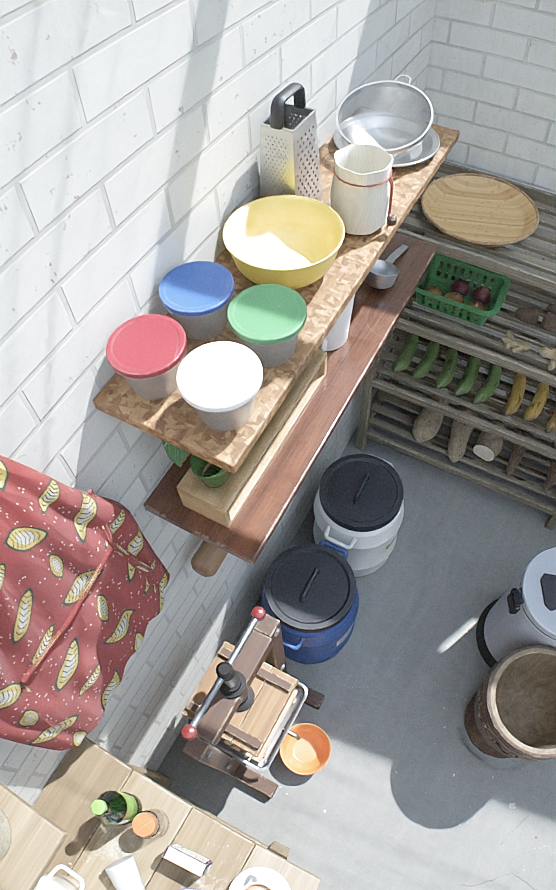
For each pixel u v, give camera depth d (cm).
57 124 60.2
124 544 100.7
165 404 85.1
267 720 152.7
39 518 70.3
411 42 146.6
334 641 193.2
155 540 124.7
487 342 193.7
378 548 212.1
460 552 238.2
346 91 123.2
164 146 78.1
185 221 90.1
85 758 121.1
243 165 98.5
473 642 217.4
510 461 243.4
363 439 259.5
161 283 88.1
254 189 105.2
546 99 157.2
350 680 211.6
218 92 83.6
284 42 93.4
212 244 100.0
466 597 227.5
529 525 243.5
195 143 84.0
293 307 84.4
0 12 48.0
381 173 93.9
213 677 159.6
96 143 66.7
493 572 232.7
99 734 135.9
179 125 79.0
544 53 147.7
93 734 132.5
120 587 102.0
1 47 49.9
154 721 171.1
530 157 173.3
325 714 205.0
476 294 198.9
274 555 226.0
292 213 101.0
